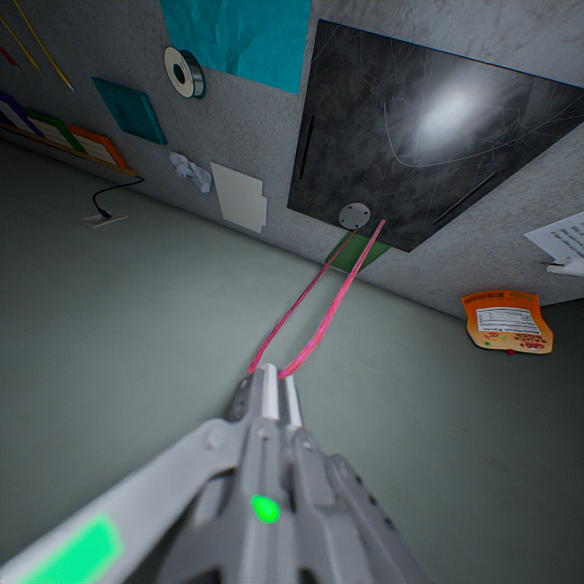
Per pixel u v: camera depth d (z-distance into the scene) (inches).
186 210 23.73
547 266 12.35
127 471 9.25
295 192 14.53
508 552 9.97
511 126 7.73
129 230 20.23
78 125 18.39
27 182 22.15
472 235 12.55
